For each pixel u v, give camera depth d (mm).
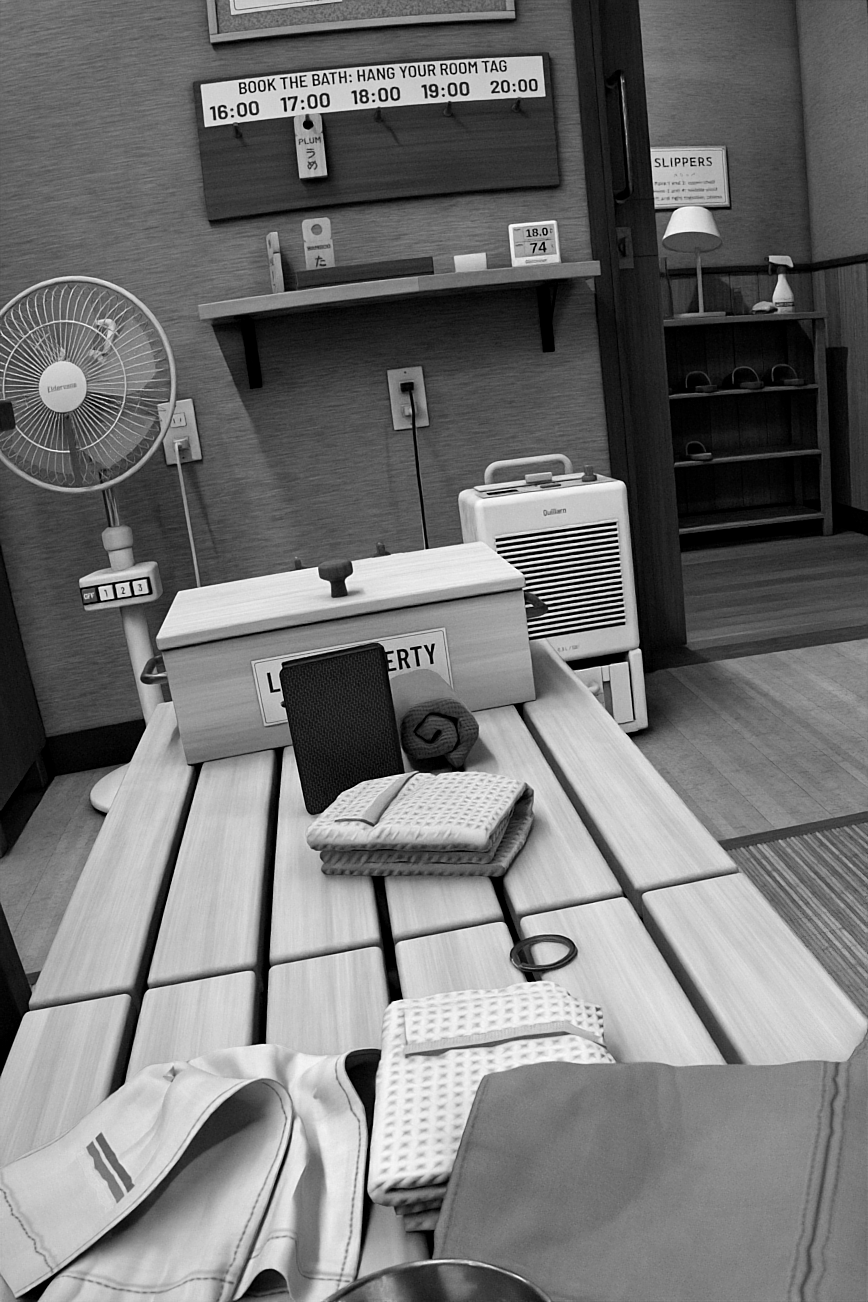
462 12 1858
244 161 1845
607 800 702
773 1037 458
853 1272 326
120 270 1863
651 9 3312
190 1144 395
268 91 1808
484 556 950
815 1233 336
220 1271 335
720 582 3273
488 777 667
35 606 2033
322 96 1841
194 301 1927
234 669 814
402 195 1954
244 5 1738
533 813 674
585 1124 361
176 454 1937
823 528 3871
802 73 3513
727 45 3425
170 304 1915
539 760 777
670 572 2547
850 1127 376
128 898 619
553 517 1883
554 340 2157
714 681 2370
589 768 755
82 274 1843
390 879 620
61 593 2041
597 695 2023
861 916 1413
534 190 2035
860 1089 395
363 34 1831
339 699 700
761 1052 449
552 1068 370
